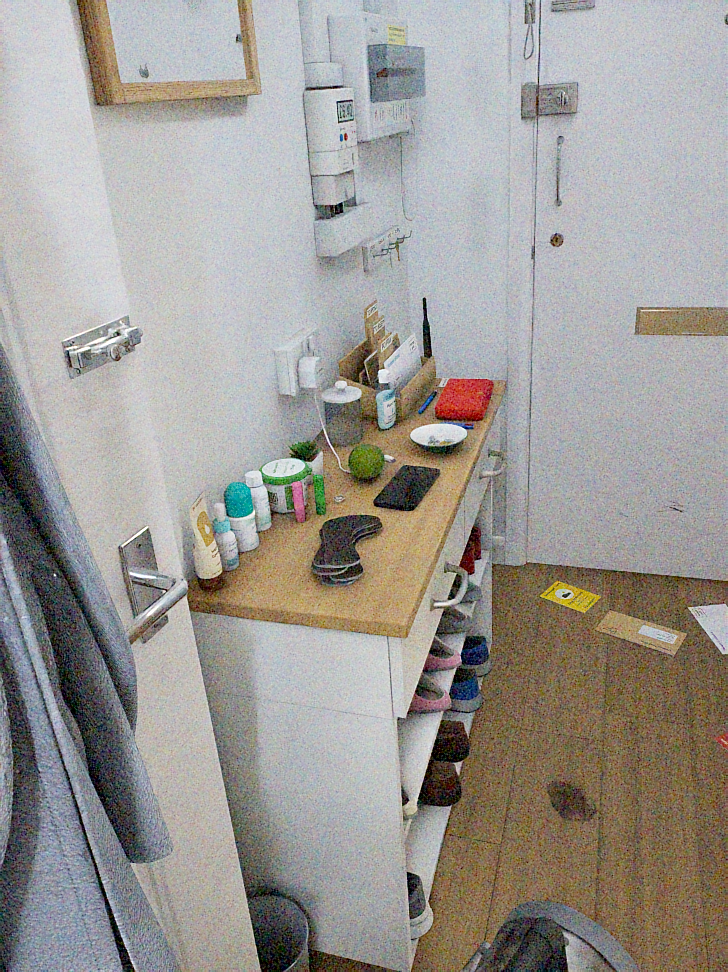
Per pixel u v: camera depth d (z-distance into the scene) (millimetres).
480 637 2026
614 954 1124
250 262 1312
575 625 2305
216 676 1189
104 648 584
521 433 2404
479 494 1640
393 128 1787
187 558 1179
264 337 1385
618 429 2326
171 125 1058
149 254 1030
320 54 1468
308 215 1540
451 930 1504
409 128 1920
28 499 533
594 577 2517
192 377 1157
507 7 1943
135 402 723
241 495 1186
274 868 1354
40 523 539
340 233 1588
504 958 1129
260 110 1309
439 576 1286
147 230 1022
